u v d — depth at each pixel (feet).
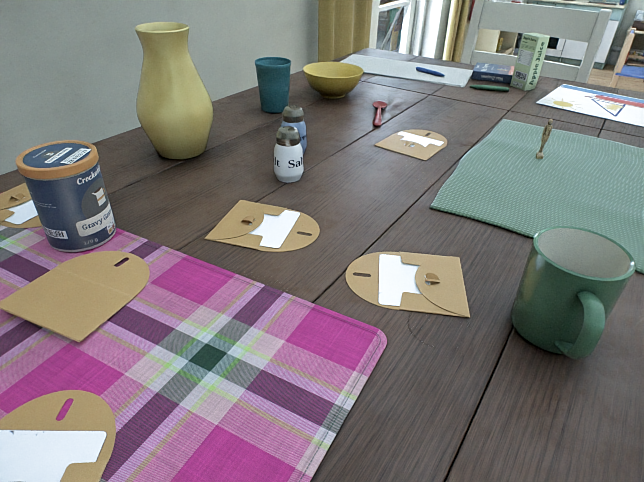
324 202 2.083
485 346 1.386
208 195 2.111
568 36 4.249
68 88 3.722
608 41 13.844
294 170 2.195
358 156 2.509
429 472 1.060
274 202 2.072
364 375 1.273
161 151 2.374
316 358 1.319
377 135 2.770
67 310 1.414
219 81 5.067
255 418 1.154
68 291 1.486
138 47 4.118
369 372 1.282
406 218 1.987
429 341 1.397
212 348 1.340
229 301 1.509
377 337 1.392
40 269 1.622
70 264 1.603
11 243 1.747
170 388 1.222
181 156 2.384
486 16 4.564
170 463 1.053
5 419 1.132
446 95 3.472
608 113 3.205
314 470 1.048
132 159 2.407
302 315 1.463
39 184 1.539
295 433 1.123
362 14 6.123
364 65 4.139
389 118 3.024
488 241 1.855
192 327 1.408
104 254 1.675
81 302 1.451
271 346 1.352
